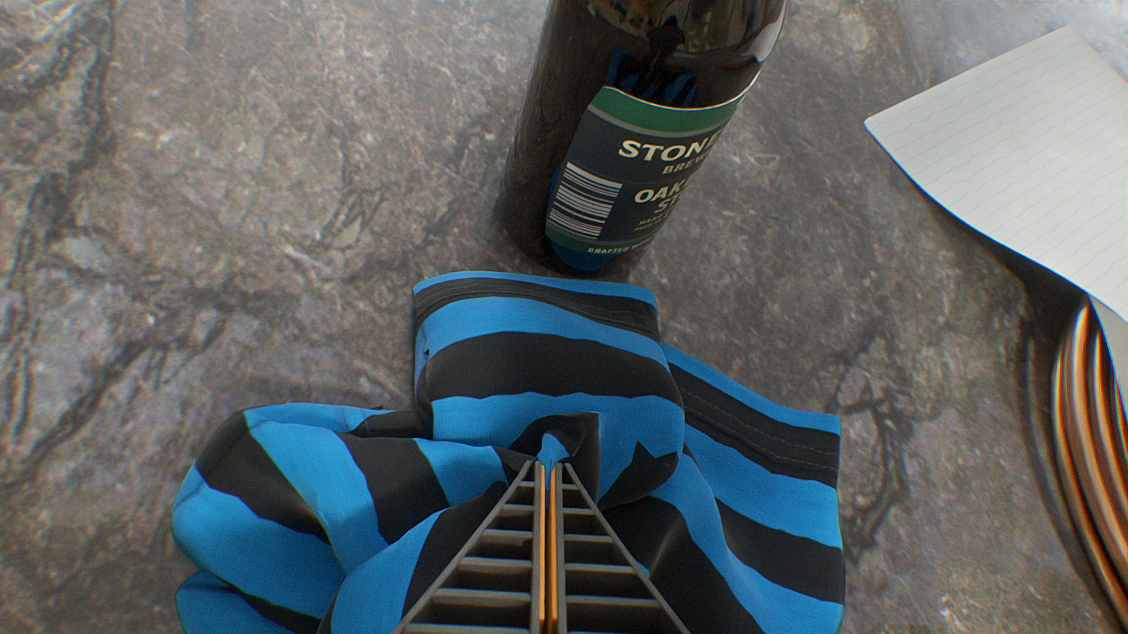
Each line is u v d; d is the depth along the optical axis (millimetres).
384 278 276
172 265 257
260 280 263
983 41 443
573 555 179
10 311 237
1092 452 293
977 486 303
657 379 243
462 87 325
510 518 186
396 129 306
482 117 321
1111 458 295
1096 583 297
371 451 211
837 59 400
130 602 212
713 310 308
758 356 303
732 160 348
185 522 204
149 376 240
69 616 207
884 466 296
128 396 235
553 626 156
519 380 232
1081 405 302
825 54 399
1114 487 291
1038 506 306
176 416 236
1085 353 338
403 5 337
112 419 231
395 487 208
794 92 380
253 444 201
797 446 282
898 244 351
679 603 228
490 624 161
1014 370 336
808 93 382
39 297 242
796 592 250
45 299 242
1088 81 452
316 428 206
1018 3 471
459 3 347
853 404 305
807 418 287
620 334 265
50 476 220
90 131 271
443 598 157
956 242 362
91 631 206
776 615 241
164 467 229
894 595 273
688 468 239
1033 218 365
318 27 319
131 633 208
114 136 273
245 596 202
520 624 162
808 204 348
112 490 223
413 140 306
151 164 272
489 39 342
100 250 253
